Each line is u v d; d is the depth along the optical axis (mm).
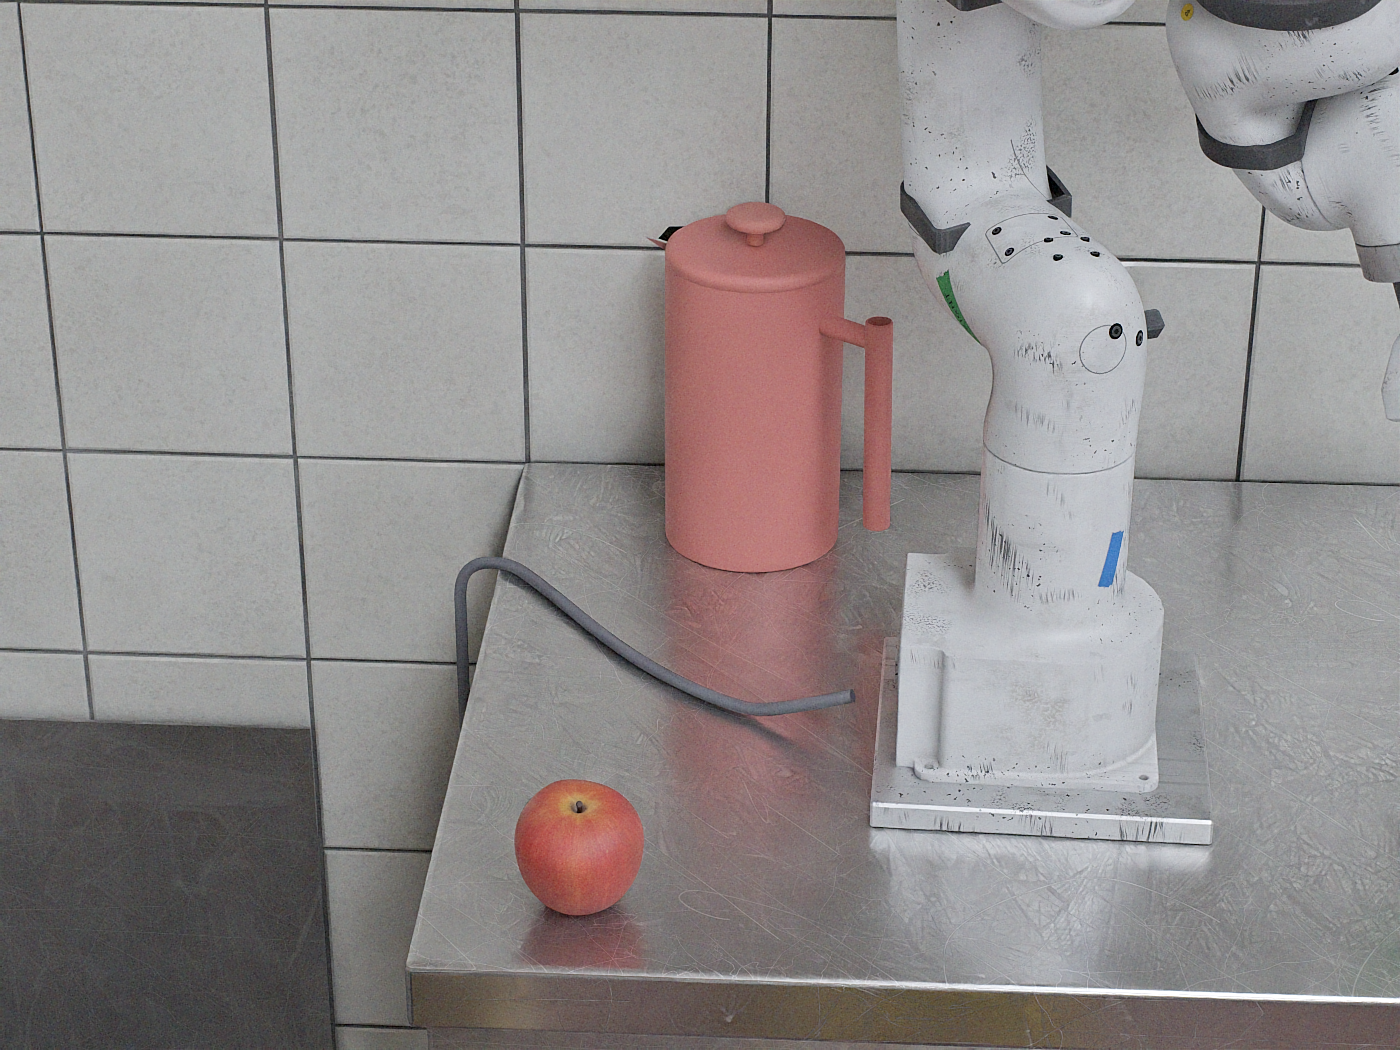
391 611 2057
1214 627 1799
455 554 2034
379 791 2125
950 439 1974
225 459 2011
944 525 1913
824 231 1830
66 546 2047
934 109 1591
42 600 2068
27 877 2166
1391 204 1559
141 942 2187
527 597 1829
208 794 2124
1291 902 1548
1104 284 1520
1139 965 1500
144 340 1973
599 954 1507
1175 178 1882
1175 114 1863
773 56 1860
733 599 1827
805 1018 1500
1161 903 1547
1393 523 1917
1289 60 1507
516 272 1936
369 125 1895
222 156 1910
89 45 1881
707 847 1591
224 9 1866
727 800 1631
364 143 1901
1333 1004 1479
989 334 1556
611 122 1886
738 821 1613
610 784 1645
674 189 1904
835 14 1846
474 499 2013
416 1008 1510
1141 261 1912
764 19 1850
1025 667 1585
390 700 2090
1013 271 1543
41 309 1966
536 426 1986
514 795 1635
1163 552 1882
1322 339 1927
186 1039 2225
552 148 1896
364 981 2202
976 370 1950
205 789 2122
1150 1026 1491
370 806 2131
